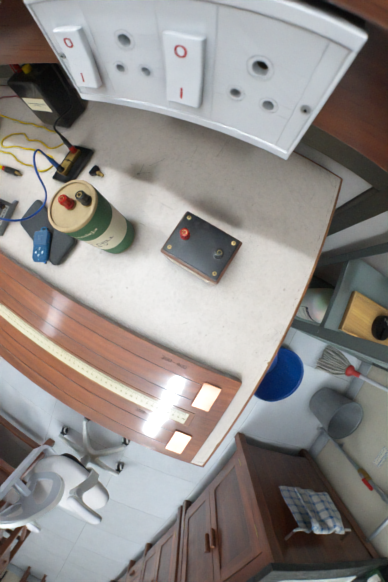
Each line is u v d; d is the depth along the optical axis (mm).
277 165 364
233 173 363
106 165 366
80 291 355
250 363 348
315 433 1155
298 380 932
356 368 1174
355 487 672
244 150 365
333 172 391
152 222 360
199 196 361
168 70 79
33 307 335
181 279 355
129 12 52
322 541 428
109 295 355
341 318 602
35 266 358
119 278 356
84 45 70
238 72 73
